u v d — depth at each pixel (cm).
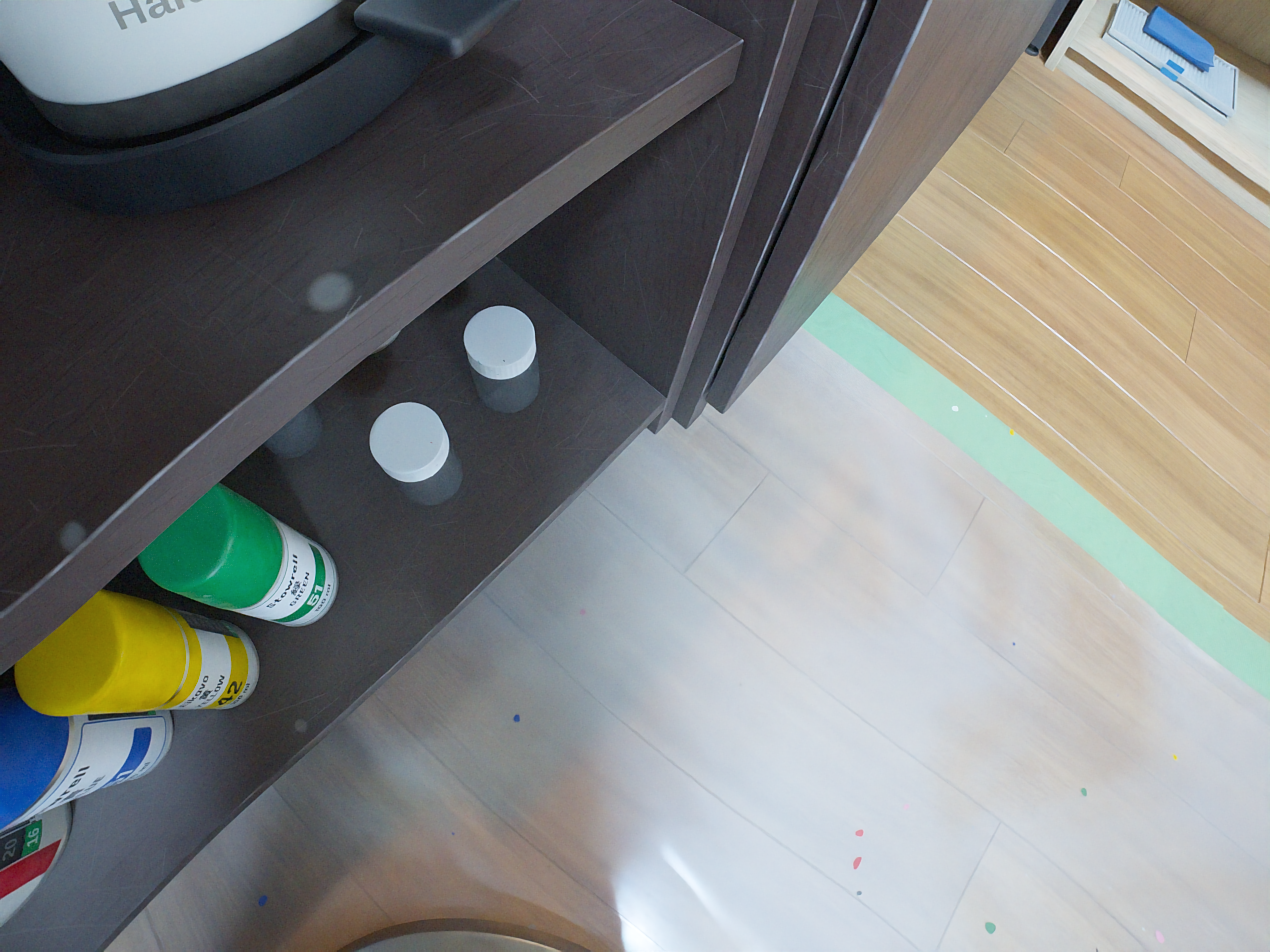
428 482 33.8
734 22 19.4
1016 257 59.7
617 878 31.4
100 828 24.8
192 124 13.9
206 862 29.0
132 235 13.9
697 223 27.7
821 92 21.1
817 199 24.9
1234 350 56.4
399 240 14.3
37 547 9.8
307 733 29.1
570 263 38.7
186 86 12.6
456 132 16.3
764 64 19.7
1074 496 46.6
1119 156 71.4
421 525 36.1
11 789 18.5
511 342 35.4
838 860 32.3
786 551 43.5
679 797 34.5
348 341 13.7
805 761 36.0
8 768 18.4
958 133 57.1
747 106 21.4
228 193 14.4
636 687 38.2
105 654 19.0
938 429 49.1
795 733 37.0
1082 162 69.4
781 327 36.7
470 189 15.3
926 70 22.4
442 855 31.2
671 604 41.2
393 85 16.1
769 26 18.6
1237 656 39.4
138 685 19.9
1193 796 34.3
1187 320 57.9
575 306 42.3
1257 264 64.4
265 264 13.7
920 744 36.5
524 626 39.7
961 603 41.9
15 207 14.1
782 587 42.2
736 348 36.2
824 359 51.8
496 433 39.4
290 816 31.2
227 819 26.0
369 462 37.7
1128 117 76.3
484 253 15.9
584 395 41.2
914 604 41.8
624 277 35.2
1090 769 35.1
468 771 34.4
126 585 31.6
